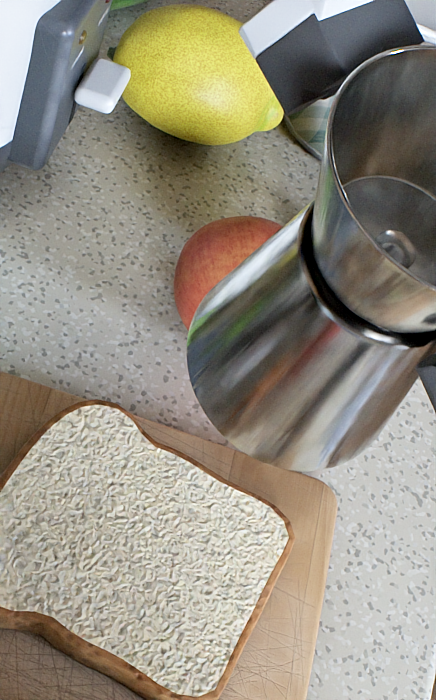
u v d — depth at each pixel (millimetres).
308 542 457
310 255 157
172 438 469
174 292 496
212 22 534
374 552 480
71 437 443
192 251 480
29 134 500
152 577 420
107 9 502
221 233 474
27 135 501
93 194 554
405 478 503
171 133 568
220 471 465
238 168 585
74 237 536
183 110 545
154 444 449
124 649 403
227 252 468
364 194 158
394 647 459
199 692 401
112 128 582
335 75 137
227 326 183
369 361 162
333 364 165
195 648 409
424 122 150
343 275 145
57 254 529
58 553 417
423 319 143
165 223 553
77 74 498
